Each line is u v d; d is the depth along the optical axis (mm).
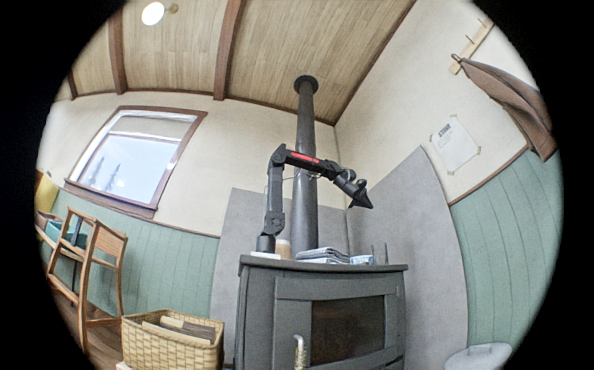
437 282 613
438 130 768
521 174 297
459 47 479
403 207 958
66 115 784
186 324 514
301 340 328
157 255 933
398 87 1116
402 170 1010
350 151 1791
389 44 1189
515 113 221
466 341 331
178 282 914
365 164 1491
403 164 1006
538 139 140
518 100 174
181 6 752
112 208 890
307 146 1177
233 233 1188
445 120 714
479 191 514
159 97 1590
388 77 1241
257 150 1664
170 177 1227
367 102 1571
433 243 702
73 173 754
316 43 1385
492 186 447
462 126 603
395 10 865
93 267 628
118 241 727
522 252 256
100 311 504
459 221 604
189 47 1265
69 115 825
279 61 1589
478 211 510
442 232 664
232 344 817
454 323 435
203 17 974
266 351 340
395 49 1110
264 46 1415
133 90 1476
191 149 1418
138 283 781
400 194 1000
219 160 1467
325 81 1803
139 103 1439
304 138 1221
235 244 1156
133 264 822
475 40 331
